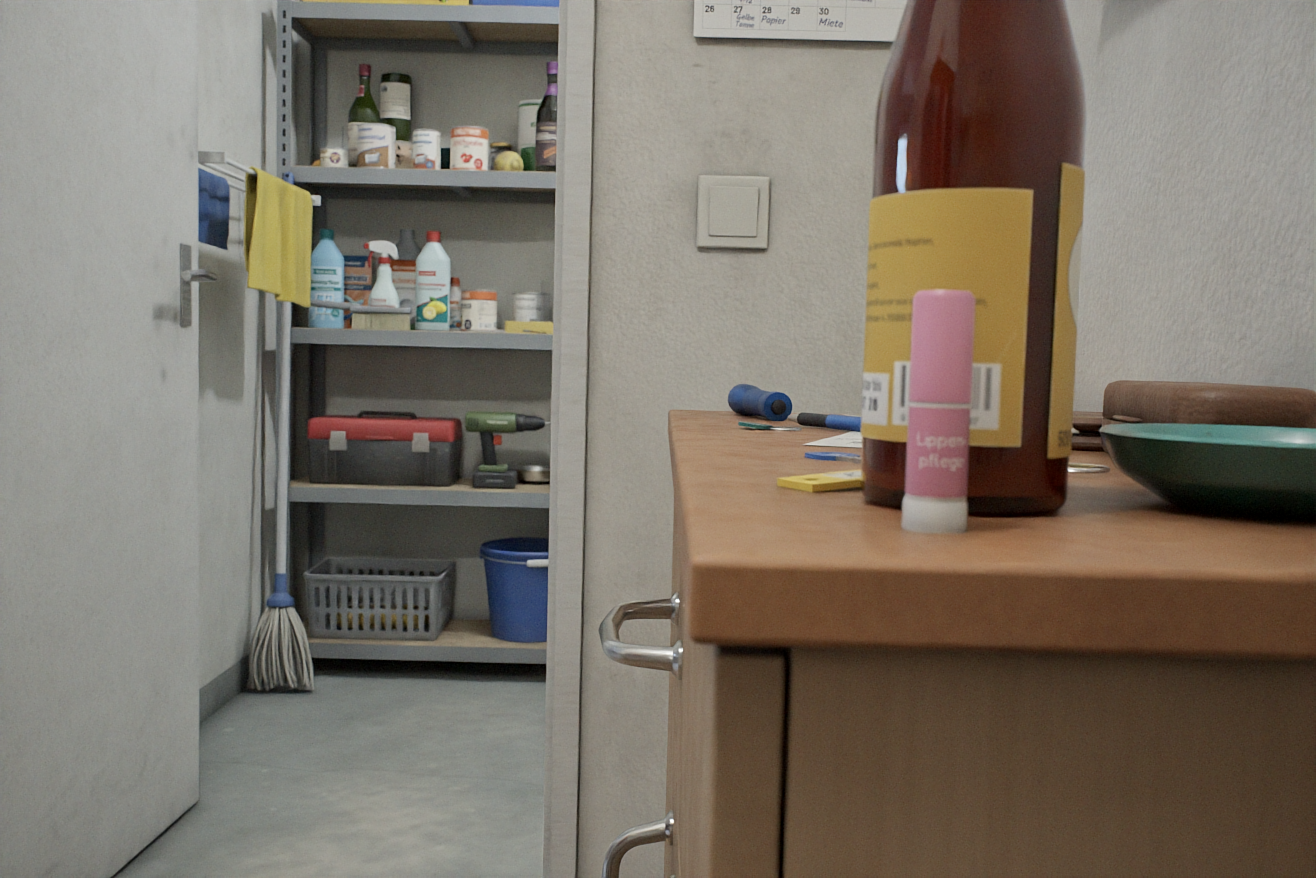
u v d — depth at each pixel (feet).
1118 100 2.895
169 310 7.173
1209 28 2.418
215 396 9.658
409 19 10.418
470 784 8.298
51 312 5.877
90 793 6.393
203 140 9.269
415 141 10.651
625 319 4.523
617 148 4.477
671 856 2.540
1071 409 1.275
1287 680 0.982
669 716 3.310
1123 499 1.439
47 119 5.792
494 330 10.732
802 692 0.985
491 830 7.511
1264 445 1.202
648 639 4.610
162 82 6.996
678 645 2.052
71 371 6.079
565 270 4.473
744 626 0.955
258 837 7.313
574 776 4.612
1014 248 1.207
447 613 11.594
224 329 9.819
